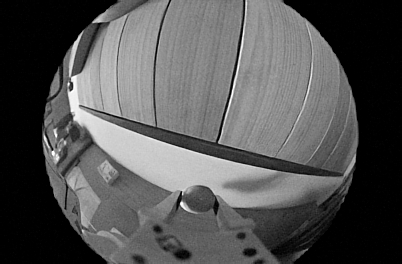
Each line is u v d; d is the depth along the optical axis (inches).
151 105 5.24
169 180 11.35
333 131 2.24
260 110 3.94
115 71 4.30
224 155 5.48
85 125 14.69
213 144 5.40
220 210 3.45
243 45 2.58
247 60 2.93
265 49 2.35
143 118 5.94
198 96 4.37
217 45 2.87
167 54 3.46
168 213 2.49
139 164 11.57
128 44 3.09
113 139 10.59
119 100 5.64
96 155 14.20
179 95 4.55
